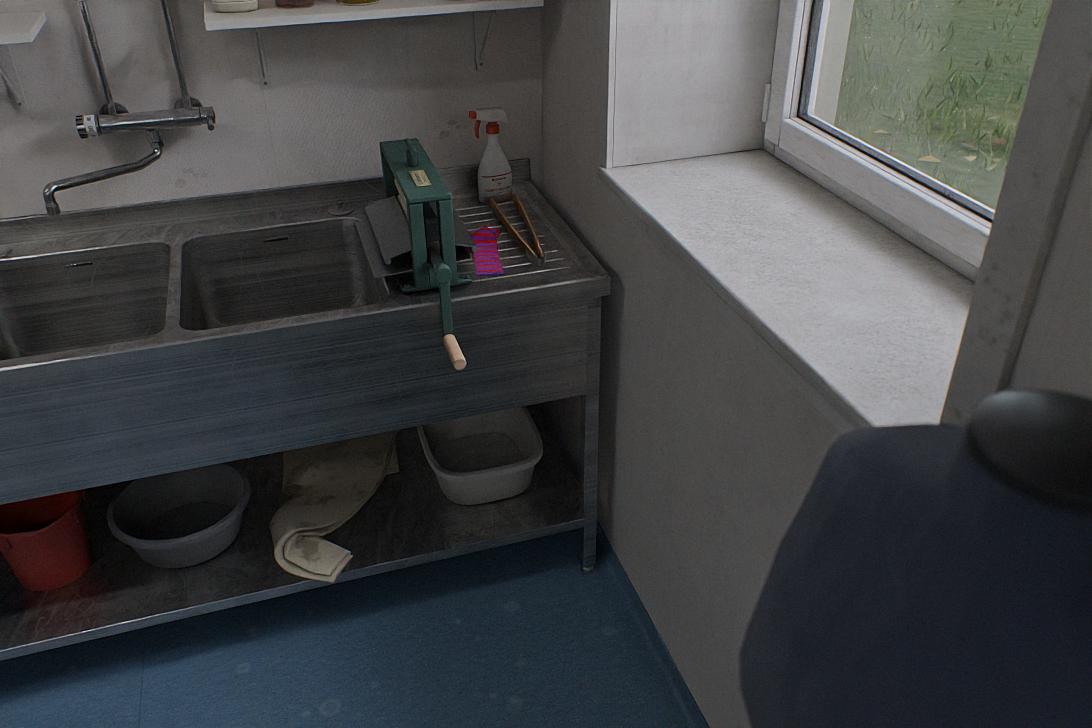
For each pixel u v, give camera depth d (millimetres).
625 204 1894
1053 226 885
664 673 2211
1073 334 889
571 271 2042
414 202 1853
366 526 2370
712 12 1892
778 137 1973
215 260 2257
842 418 1272
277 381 1899
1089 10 799
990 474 521
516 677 2208
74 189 2179
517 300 1967
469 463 2579
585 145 2143
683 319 1771
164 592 2186
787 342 1367
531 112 2418
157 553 2197
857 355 1333
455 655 2266
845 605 611
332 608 2402
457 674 2218
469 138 2403
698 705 2058
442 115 2351
